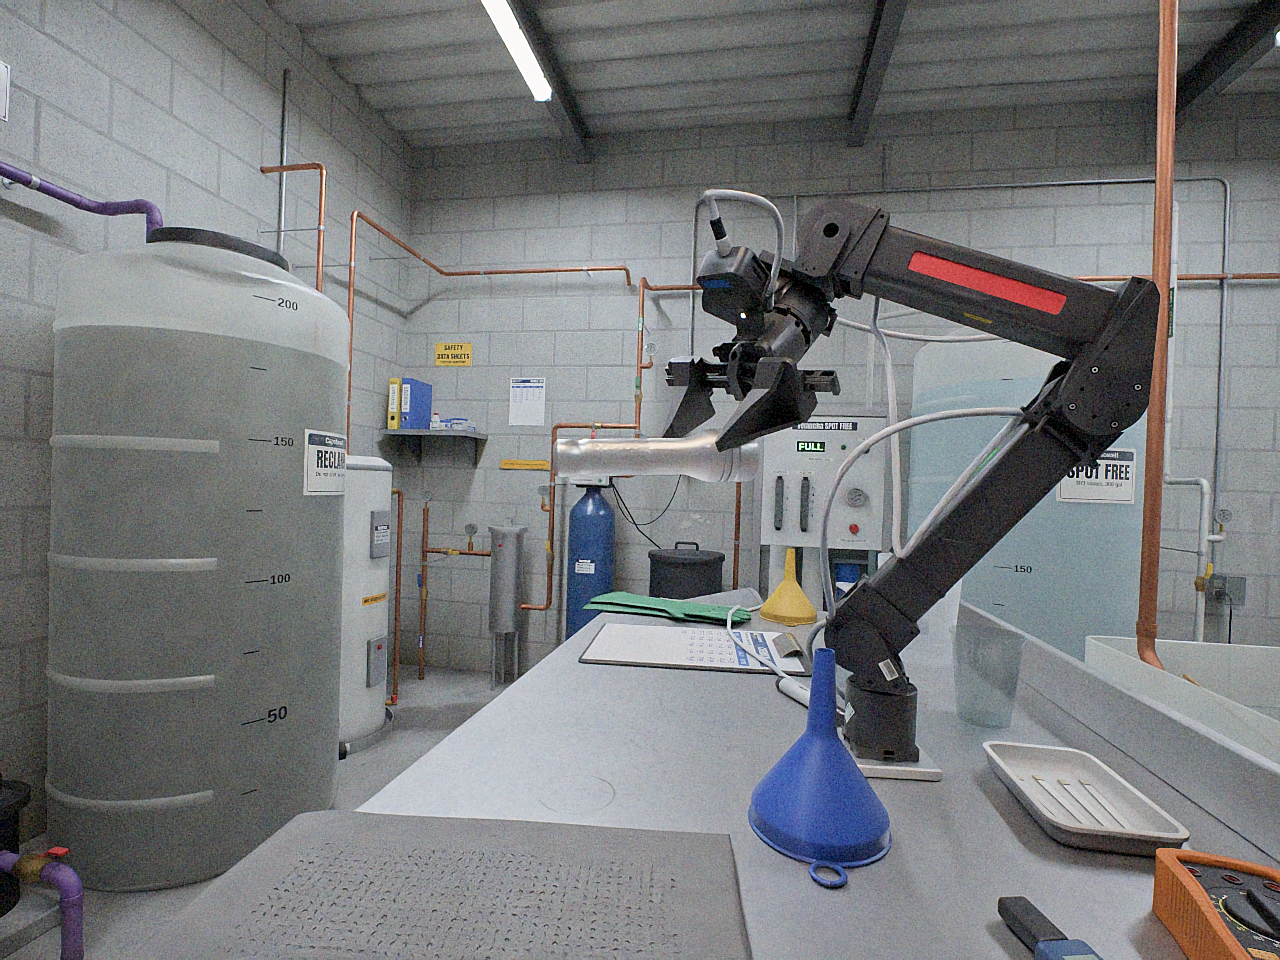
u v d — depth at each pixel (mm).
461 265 3529
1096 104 2923
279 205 2606
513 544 3181
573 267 3295
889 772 492
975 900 345
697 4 2427
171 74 2097
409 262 3589
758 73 2823
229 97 2333
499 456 3493
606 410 3377
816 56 2697
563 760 508
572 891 335
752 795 430
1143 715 529
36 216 1717
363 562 2450
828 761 402
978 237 3025
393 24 2597
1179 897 314
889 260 504
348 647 2411
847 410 2781
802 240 525
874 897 346
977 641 925
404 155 3504
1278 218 2786
